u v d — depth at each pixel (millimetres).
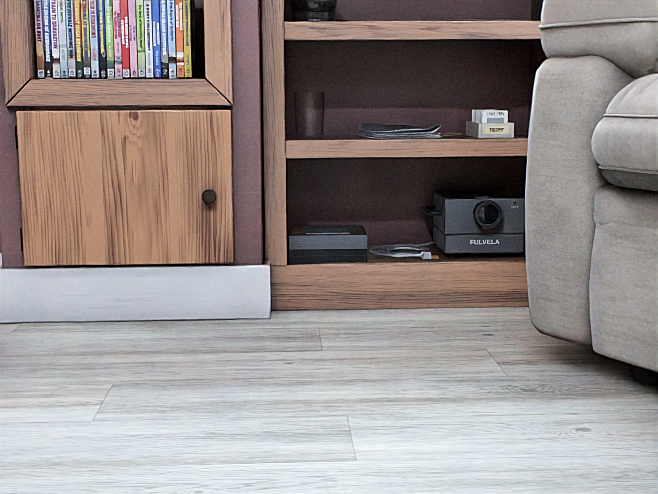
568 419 1458
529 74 2378
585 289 1672
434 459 1304
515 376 1674
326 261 2188
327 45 2346
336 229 2272
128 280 2071
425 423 1443
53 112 2009
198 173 2039
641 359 1569
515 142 2143
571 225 1667
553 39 1722
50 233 2042
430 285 2182
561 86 1676
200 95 2020
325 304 2177
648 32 1577
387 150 2133
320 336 1949
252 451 1336
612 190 1603
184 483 1230
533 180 1738
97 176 2031
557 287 1713
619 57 1617
